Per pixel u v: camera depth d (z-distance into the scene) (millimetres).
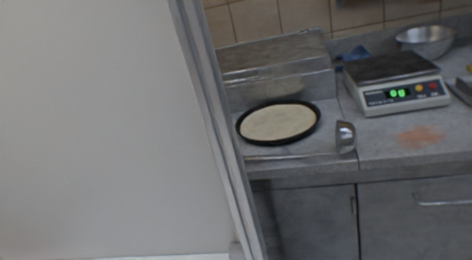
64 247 847
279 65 966
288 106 973
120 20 514
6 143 687
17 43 561
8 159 710
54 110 624
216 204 689
